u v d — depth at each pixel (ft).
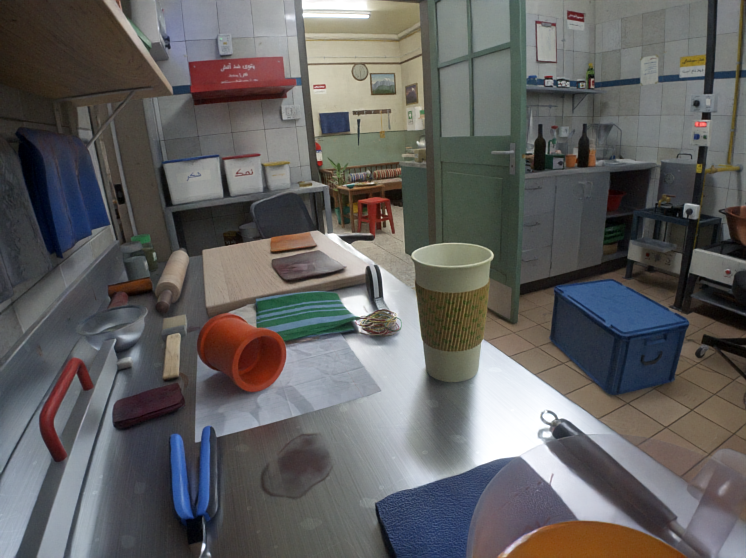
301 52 7.667
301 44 7.618
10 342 1.408
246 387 1.460
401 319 2.051
